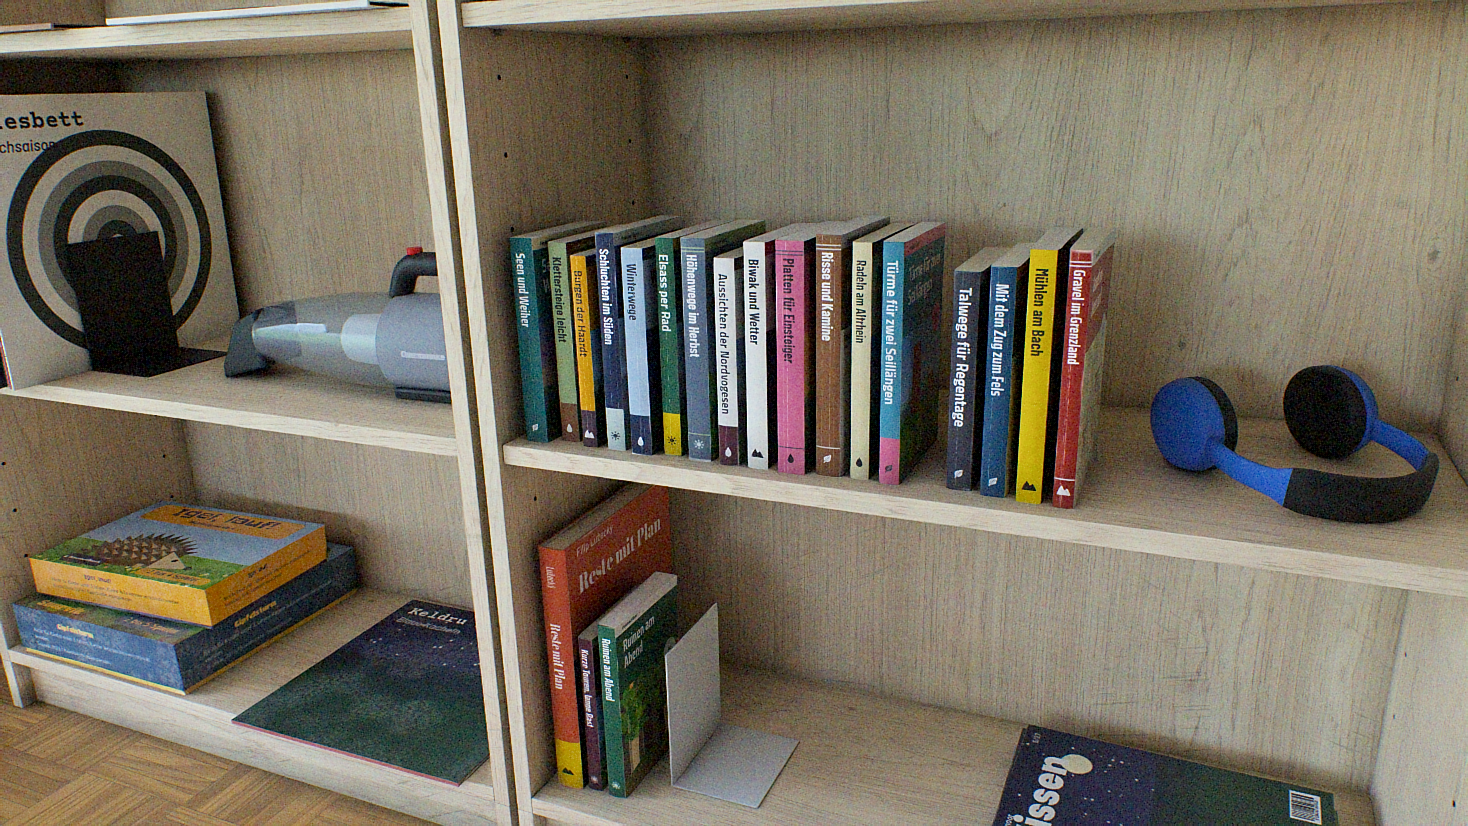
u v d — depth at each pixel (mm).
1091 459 858
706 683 1125
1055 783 1014
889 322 798
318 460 1489
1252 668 1044
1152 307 986
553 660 1033
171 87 1401
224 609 1277
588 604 1043
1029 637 1130
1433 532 724
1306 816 959
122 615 1308
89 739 1329
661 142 1139
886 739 1139
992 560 1122
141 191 1289
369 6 853
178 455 1582
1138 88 939
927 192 1040
